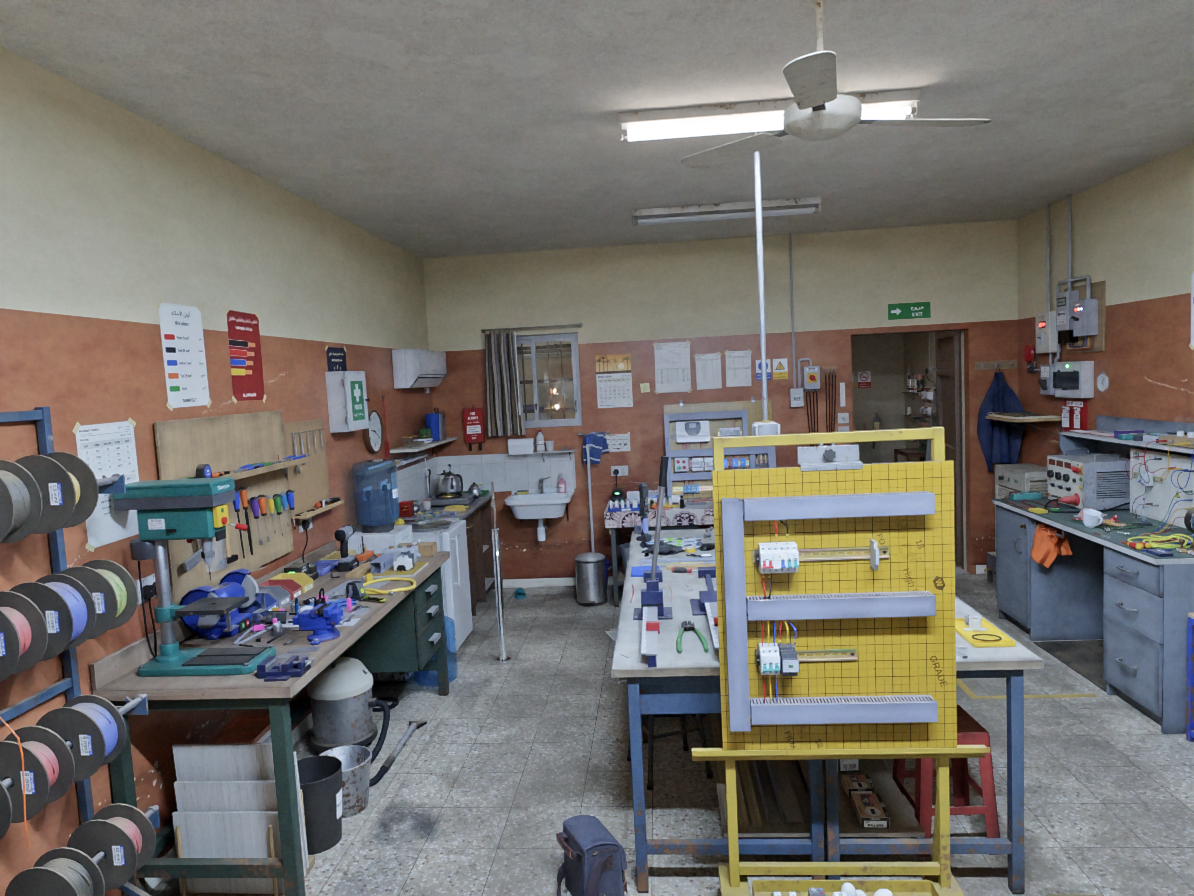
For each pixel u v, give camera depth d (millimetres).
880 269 6529
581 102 3184
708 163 2648
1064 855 2870
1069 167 4724
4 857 2310
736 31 2594
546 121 3395
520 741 4008
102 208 2848
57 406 2592
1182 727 3728
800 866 2524
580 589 6348
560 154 3901
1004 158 4431
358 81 2849
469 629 5645
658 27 2534
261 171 3927
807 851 2722
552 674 4900
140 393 3012
